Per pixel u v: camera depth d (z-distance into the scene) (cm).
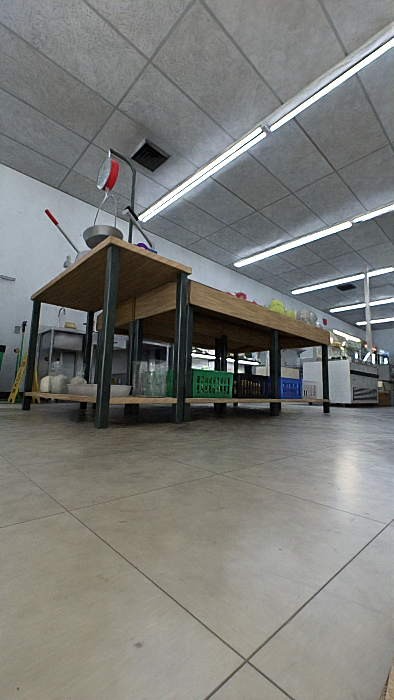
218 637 20.5
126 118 316.5
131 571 27.7
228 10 224.5
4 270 378.6
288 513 42.2
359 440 114.0
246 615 22.6
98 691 16.6
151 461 70.7
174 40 244.9
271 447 93.7
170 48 250.7
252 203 452.1
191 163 376.0
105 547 31.7
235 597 24.5
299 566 29.2
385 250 584.7
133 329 215.8
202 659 18.8
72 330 370.1
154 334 296.7
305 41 242.7
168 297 185.6
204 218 494.7
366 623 22.1
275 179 400.1
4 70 271.7
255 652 19.4
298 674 17.9
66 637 20.1
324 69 263.4
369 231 519.5
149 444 92.9
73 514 39.8
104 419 127.5
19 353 382.7
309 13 224.9
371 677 17.9
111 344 132.6
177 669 18.0
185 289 166.0
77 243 447.1
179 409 156.2
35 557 29.5
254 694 16.7
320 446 98.1
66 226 437.7
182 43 246.8
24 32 242.2
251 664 18.5
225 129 326.3
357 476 62.7
